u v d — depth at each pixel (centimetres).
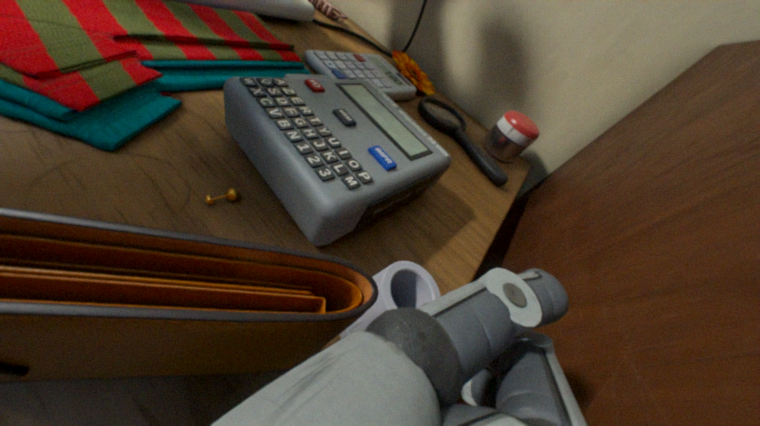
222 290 5.5
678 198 14.1
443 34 44.3
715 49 27.8
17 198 11.7
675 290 10.2
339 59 33.6
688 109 21.6
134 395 9.5
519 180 37.1
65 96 14.1
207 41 22.3
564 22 34.7
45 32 15.8
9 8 15.8
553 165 42.5
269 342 6.1
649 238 13.5
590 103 36.5
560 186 32.7
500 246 32.8
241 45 24.6
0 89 13.1
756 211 10.2
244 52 24.2
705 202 12.5
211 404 10.1
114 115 15.5
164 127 17.3
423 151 20.0
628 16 31.2
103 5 19.6
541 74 38.5
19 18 15.7
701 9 28.0
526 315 5.3
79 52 15.9
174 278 5.9
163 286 5.1
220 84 21.9
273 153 14.4
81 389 9.1
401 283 12.9
